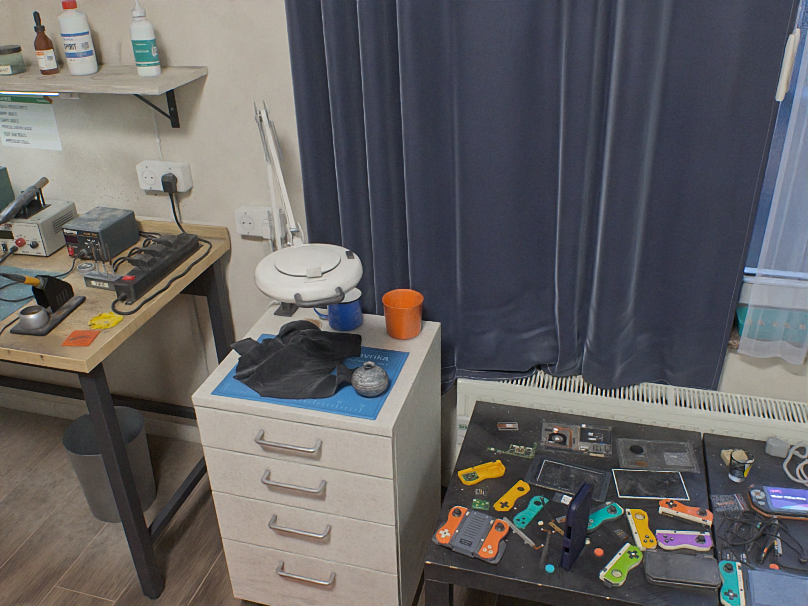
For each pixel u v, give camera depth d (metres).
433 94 1.611
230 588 1.948
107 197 2.111
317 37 1.635
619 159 1.528
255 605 1.898
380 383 1.466
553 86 1.562
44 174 2.135
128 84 1.670
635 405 1.779
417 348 1.657
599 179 1.652
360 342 1.682
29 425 2.594
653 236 1.680
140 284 1.732
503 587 1.413
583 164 1.571
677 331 1.745
